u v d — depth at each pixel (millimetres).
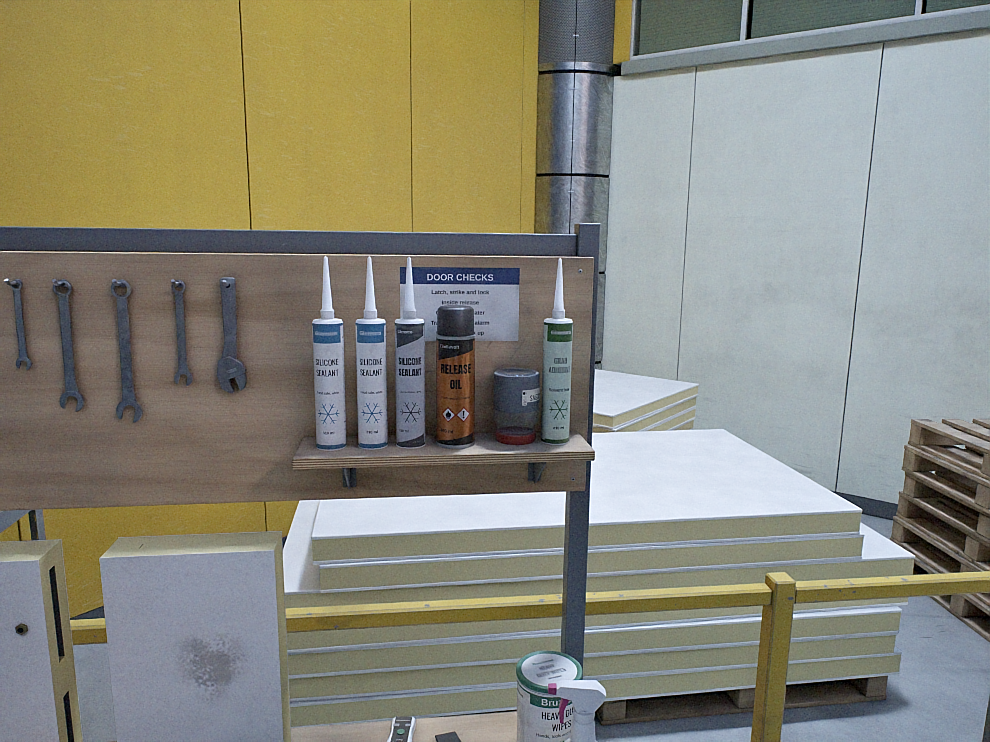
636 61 5364
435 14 4560
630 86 5457
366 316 1183
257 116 3663
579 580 1427
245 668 1216
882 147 4531
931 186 4407
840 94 4628
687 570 2633
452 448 1220
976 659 3226
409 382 1197
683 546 2597
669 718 2795
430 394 1297
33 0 2828
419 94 4537
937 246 4433
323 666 2461
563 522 2526
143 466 1254
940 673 3118
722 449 3424
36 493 1239
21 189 2876
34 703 1179
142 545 1197
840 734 2725
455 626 2503
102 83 3065
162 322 1213
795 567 2701
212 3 3402
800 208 4869
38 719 1185
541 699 1307
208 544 1204
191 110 3386
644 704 2854
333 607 1483
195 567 1171
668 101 5300
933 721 2806
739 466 3172
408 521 2516
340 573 2413
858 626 2751
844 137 4650
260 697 1229
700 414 5503
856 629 2752
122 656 1183
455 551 2469
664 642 2639
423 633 2488
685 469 3121
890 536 4554
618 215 5668
